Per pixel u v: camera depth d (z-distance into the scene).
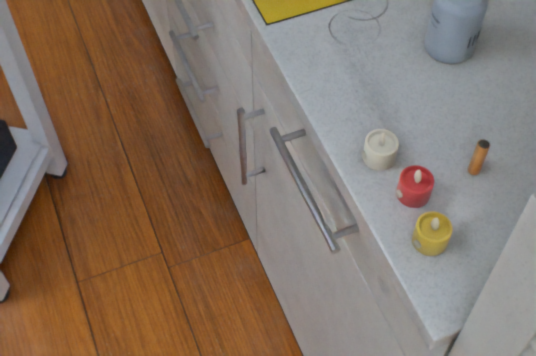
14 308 1.678
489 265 0.776
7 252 1.759
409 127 0.879
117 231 1.791
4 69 1.554
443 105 0.898
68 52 2.124
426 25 0.975
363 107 0.897
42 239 1.778
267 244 1.515
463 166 0.847
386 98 0.905
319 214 0.931
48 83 2.058
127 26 2.183
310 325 1.371
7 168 1.713
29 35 2.162
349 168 0.846
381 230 0.800
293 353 1.617
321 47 0.953
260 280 1.716
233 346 1.626
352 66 0.934
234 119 1.430
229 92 1.395
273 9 0.991
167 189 1.859
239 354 1.616
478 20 0.882
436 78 0.923
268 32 0.968
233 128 1.467
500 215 0.810
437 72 0.929
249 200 1.549
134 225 1.800
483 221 0.806
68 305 1.682
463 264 0.777
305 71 0.930
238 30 1.180
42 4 2.235
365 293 0.983
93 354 1.617
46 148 1.759
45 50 2.128
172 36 1.558
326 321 1.242
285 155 0.983
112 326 1.653
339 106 0.898
